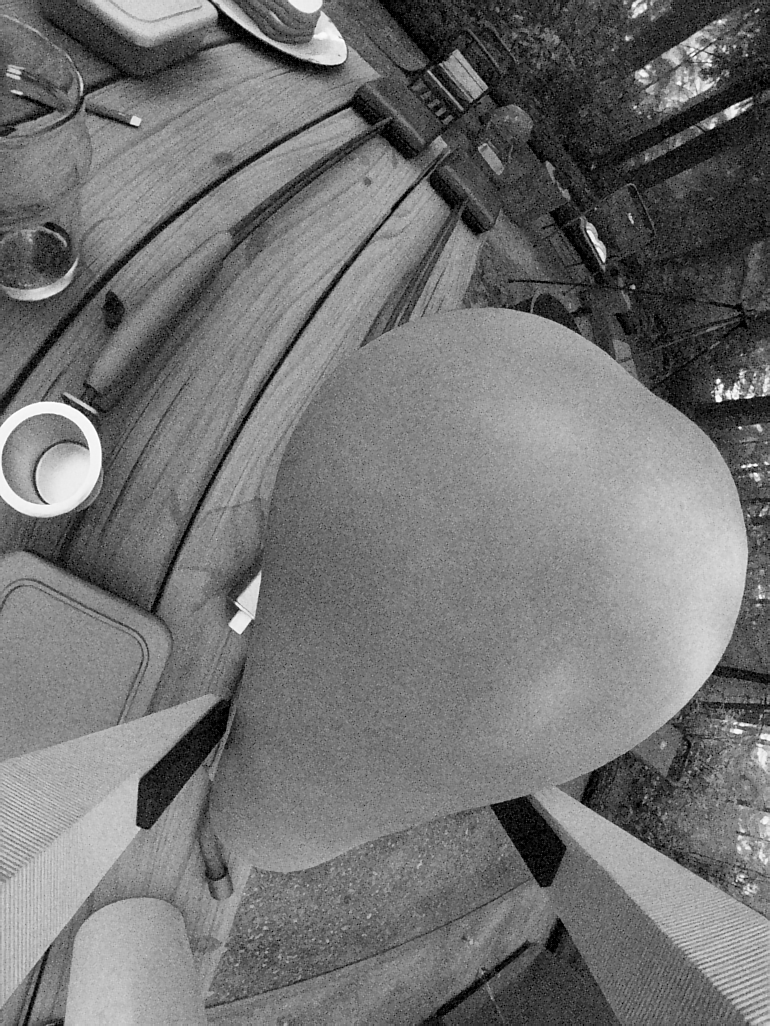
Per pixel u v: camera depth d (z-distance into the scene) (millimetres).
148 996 108
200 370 256
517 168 2559
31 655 136
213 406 263
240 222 229
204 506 257
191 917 195
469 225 510
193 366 252
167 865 196
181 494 246
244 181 273
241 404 278
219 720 56
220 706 59
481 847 1610
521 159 2689
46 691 139
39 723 133
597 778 2600
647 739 1431
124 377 201
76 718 147
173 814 209
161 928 158
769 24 1724
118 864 173
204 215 251
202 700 58
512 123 2128
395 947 1167
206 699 59
